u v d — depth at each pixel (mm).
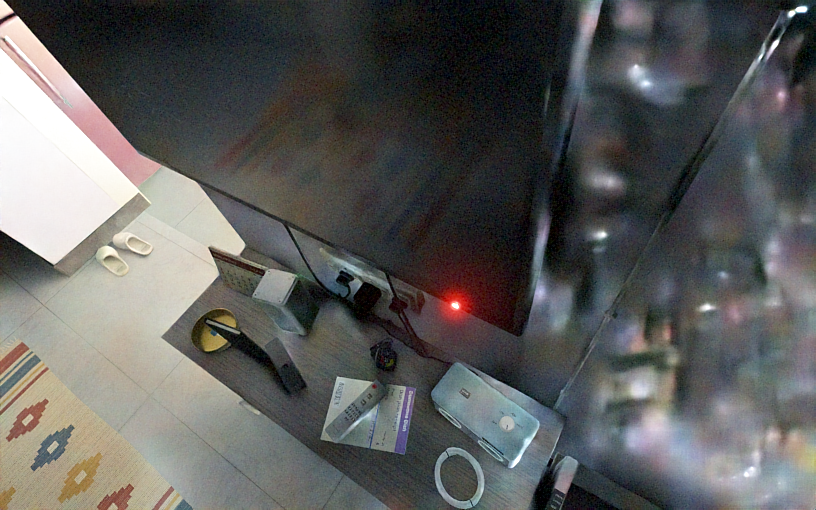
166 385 1788
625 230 435
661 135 337
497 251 356
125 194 2286
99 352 1924
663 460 858
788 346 436
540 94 219
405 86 267
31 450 1710
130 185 2290
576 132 377
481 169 288
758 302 413
